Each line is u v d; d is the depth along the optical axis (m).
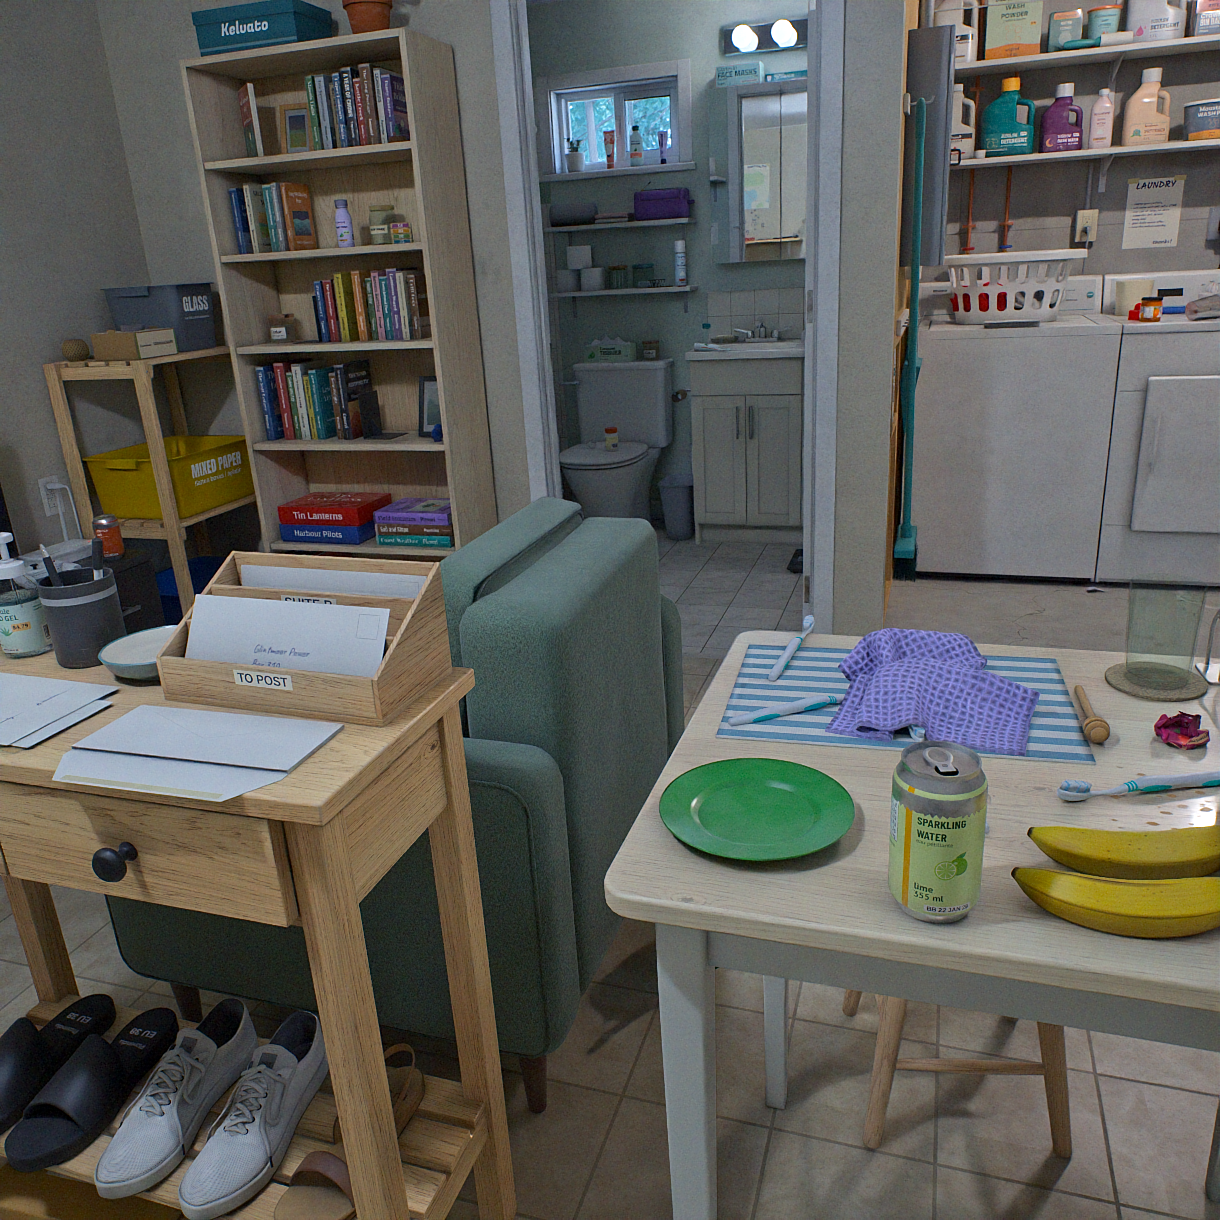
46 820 0.941
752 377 4.057
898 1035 1.358
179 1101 1.195
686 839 0.823
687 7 4.104
